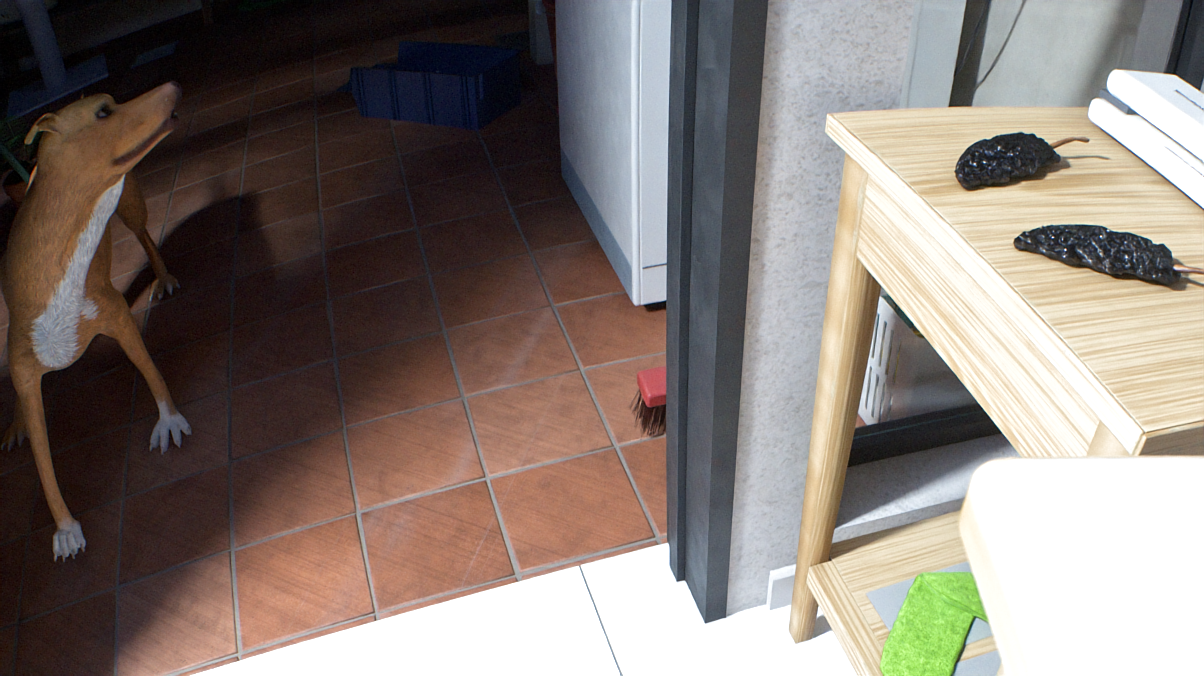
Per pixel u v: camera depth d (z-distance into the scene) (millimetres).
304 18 2978
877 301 912
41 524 1409
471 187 2046
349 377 1634
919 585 1189
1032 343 655
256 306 1766
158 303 1786
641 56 1337
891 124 776
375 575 1376
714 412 1057
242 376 1633
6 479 1471
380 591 1359
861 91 805
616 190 1623
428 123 2249
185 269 1860
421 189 2042
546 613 1350
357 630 1316
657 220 1595
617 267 1757
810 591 1258
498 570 1392
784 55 751
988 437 1435
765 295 961
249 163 2169
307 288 1800
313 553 1394
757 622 1361
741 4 694
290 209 2001
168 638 1288
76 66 2961
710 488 1150
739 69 745
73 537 1300
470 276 1826
